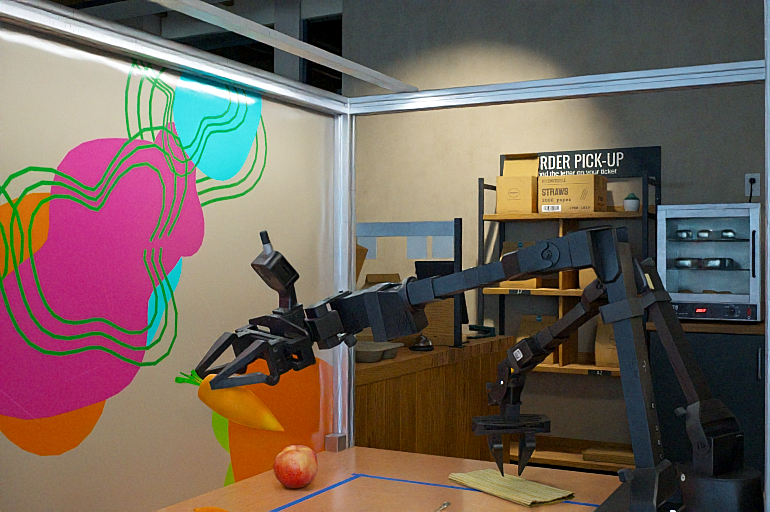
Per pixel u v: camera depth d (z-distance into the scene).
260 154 1.864
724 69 1.720
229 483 1.768
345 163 2.116
